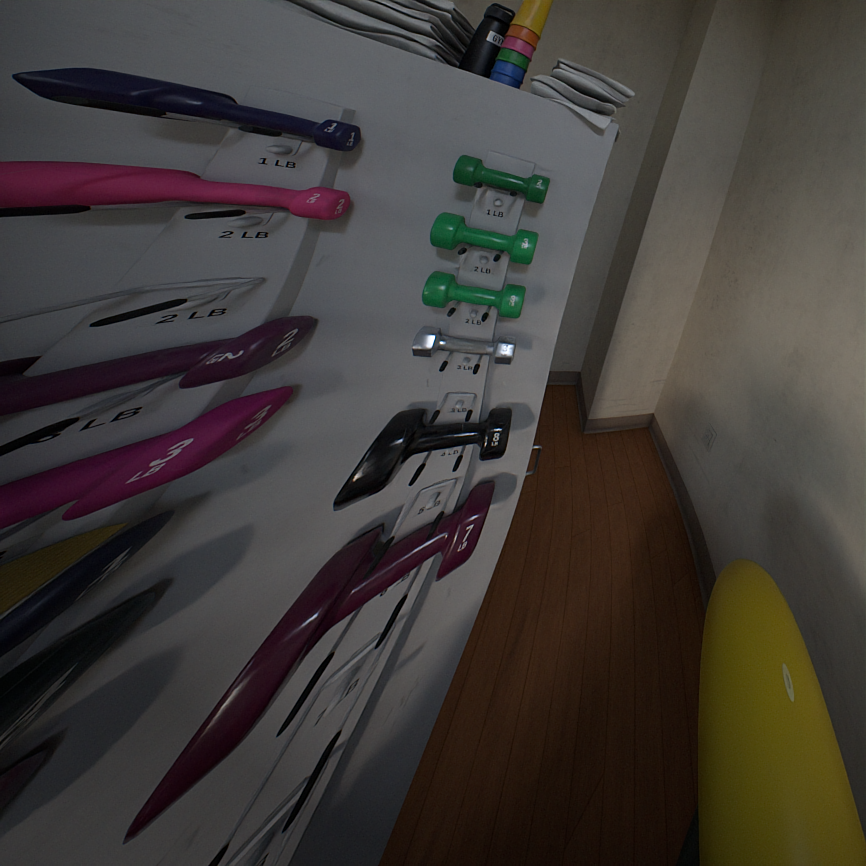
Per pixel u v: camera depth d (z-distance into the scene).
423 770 0.568
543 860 0.551
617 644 0.665
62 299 0.268
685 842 0.403
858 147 0.852
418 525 0.392
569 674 0.630
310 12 0.314
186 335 0.277
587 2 1.374
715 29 1.318
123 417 0.275
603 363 1.246
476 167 0.374
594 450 1.130
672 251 1.343
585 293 1.542
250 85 0.269
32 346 0.269
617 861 0.563
